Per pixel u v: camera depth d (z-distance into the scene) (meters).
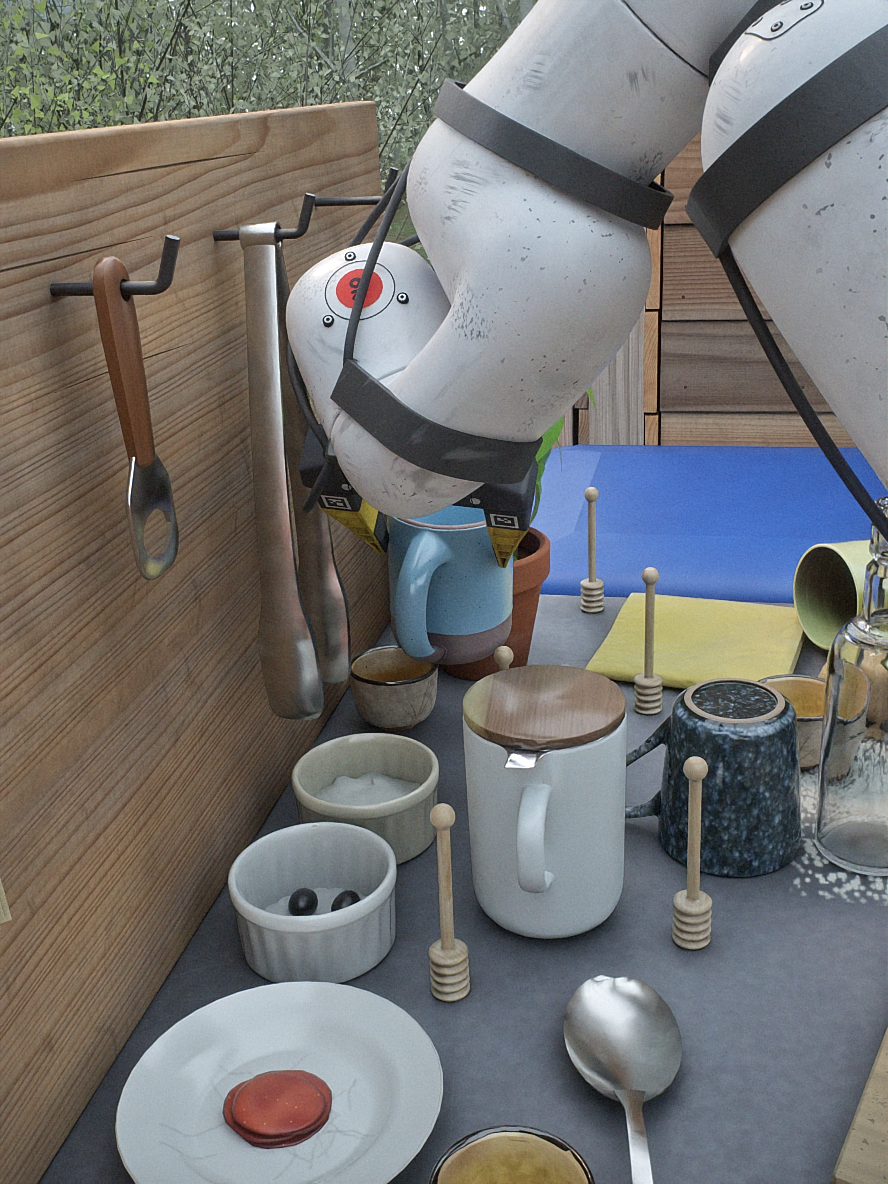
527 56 0.466
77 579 0.555
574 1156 0.484
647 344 1.722
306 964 0.644
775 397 1.716
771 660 0.944
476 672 0.966
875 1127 0.533
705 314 1.694
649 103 0.454
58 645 0.541
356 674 0.886
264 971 0.658
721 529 1.298
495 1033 0.614
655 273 1.684
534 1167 0.498
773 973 0.644
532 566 0.931
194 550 0.677
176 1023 0.601
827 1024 0.609
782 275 0.355
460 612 0.803
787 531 1.283
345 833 0.708
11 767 0.508
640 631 1.017
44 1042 0.542
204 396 0.682
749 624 1.008
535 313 0.475
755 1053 0.593
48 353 0.525
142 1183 0.515
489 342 0.484
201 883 0.702
